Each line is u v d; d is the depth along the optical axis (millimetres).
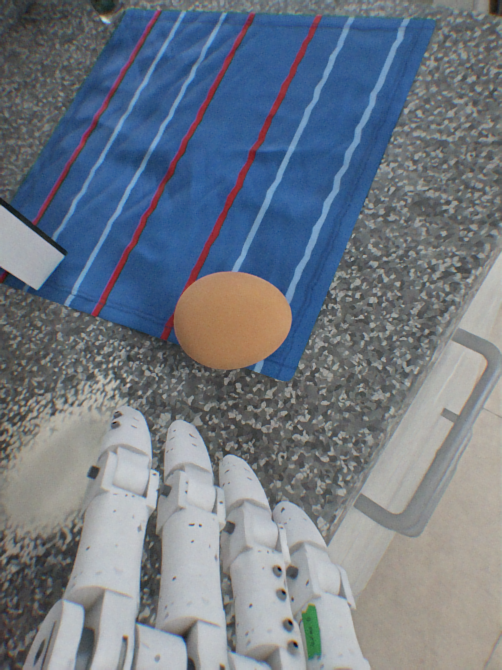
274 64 309
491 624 914
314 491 212
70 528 236
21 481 252
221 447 230
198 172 294
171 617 102
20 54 391
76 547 232
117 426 143
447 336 235
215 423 235
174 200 291
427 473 316
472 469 1014
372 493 374
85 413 256
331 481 211
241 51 322
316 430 221
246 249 265
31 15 407
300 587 136
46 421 261
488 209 236
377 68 285
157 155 309
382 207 252
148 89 333
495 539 960
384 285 237
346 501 213
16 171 341
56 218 313
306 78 298
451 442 317
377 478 359
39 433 259
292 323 242
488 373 326
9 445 262
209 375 245
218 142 298
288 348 238
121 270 283
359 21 302
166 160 305
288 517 159
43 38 390
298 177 273
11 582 234
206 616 104
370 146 267
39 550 236
